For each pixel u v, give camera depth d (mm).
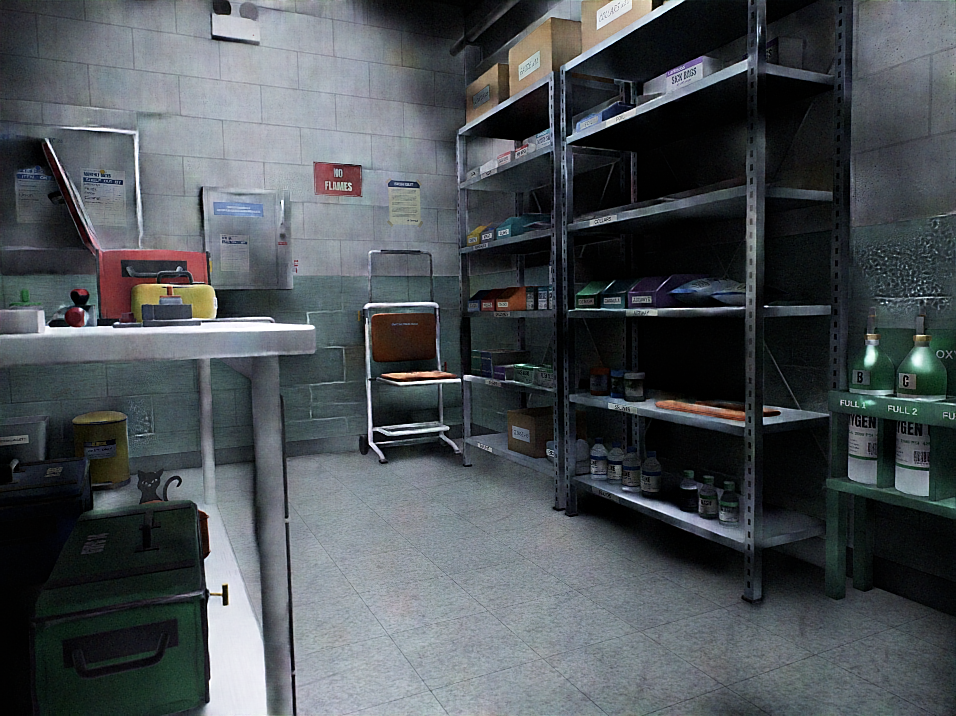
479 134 3674
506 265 4118
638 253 2934
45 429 3332
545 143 3009
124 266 1738
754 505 1963
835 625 1841
